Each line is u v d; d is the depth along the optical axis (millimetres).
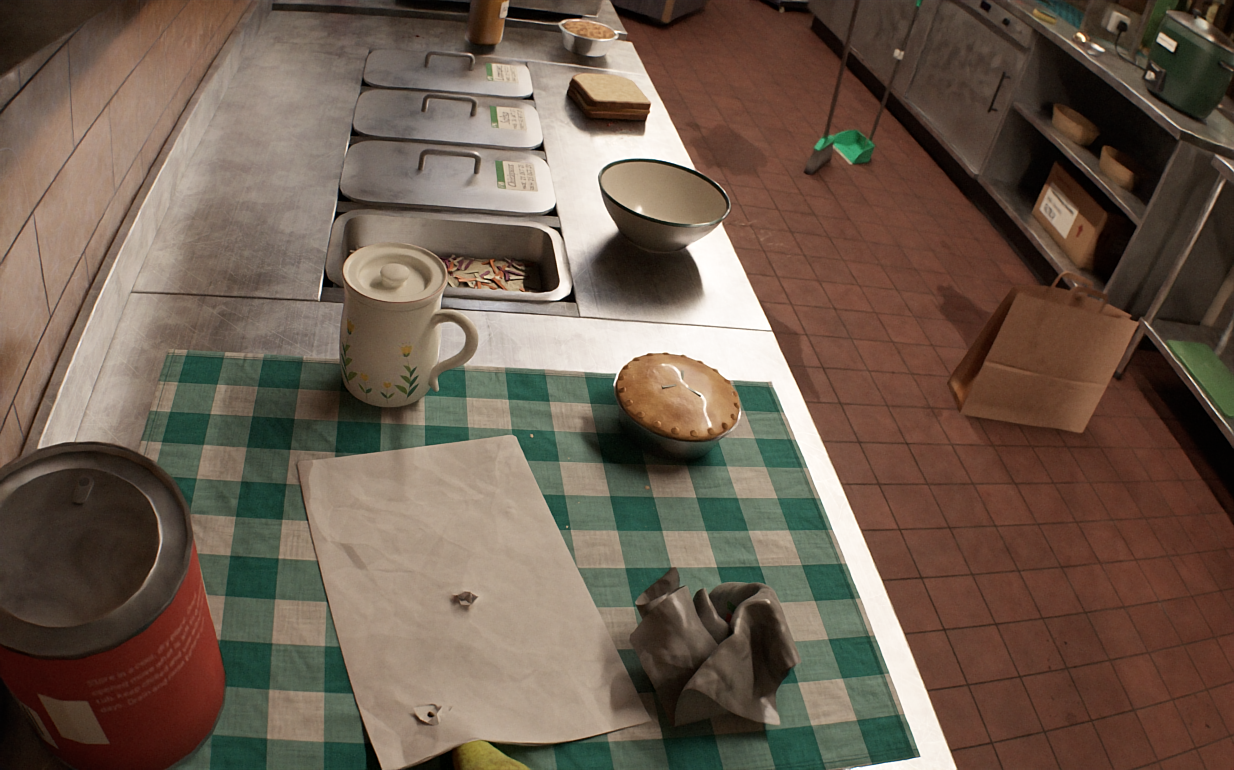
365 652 594
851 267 3073
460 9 1641
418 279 749
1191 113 2719
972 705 1761
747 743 606
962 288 3160
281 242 940
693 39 4671
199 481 670
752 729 616
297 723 540
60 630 389
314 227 974
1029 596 2042
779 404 908
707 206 1110
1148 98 2718
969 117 3766
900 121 4414
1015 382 2500
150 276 848
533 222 1069
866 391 2536
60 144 603
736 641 595
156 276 850
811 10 5280
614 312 969
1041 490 2368
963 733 1701
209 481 673
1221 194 2465
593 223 1103
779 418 891
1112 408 2792
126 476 476
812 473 842
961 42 3802
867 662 682
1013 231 3535
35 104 535
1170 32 2639
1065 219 3291
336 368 807
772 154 3668
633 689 622
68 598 404
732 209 3198
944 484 2298
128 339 772
